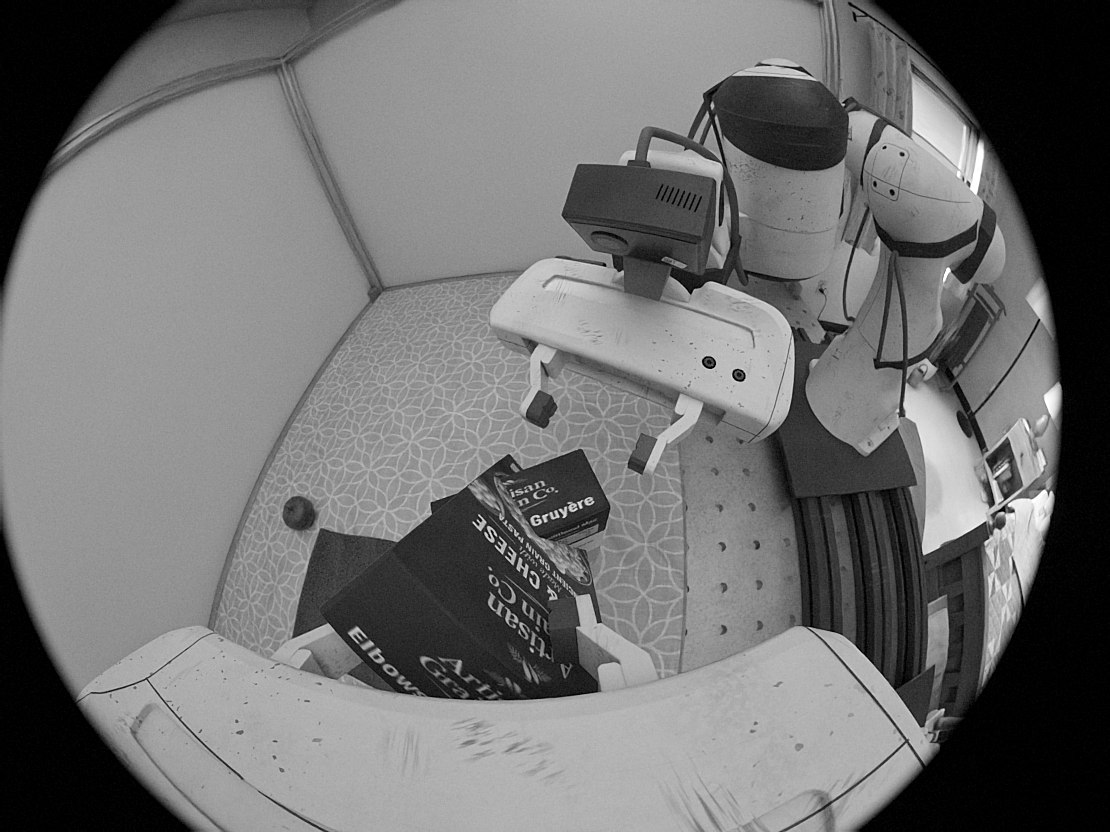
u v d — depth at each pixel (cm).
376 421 52.2
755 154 11.8
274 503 44.7
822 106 6.2
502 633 7.4
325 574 35.5
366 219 66.7
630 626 27.8
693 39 23.1
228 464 42.1
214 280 35.7
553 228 64.8
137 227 16.6
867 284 115.7
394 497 42.4
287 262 52.3
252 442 48.2
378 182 58.0
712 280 17.8
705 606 27.1
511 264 74.7
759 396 13.2
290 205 48.5
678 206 9.9
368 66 33.2
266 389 51.6
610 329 17.5
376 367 61.7
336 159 51.9
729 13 14.9
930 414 94.4
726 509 33.3
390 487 43.5
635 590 30.1
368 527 39.9
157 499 26.0
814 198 11.4
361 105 41.1
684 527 33.3
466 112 44.1
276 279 50.4
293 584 35.1
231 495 42.2
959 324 76.6
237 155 30.5
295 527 37.6
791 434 32.4
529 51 32.3
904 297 13.7
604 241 13.7
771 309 13.8
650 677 5.1
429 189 59.6
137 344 22.5
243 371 45.5
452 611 6.8
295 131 41.2
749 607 25.5
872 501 23.7
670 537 32.9
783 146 9.8
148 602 18.6
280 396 55.4
